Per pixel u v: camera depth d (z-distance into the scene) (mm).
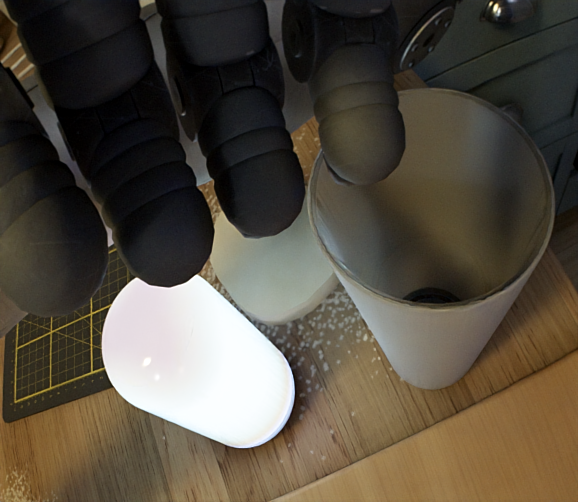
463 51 472
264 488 295
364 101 56
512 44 471
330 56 55
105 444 350
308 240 293
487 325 150
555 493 214
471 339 162
